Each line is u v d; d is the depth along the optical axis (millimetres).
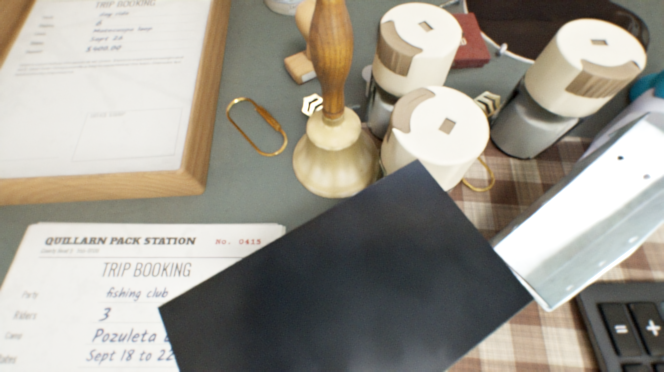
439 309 92
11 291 236
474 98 323
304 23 274
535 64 228
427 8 217
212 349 86
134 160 276
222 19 345
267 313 91
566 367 216
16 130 289
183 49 337
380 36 208
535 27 367
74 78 317
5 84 313
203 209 267
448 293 94
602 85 196
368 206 106
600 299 224
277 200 271
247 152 292
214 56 313
